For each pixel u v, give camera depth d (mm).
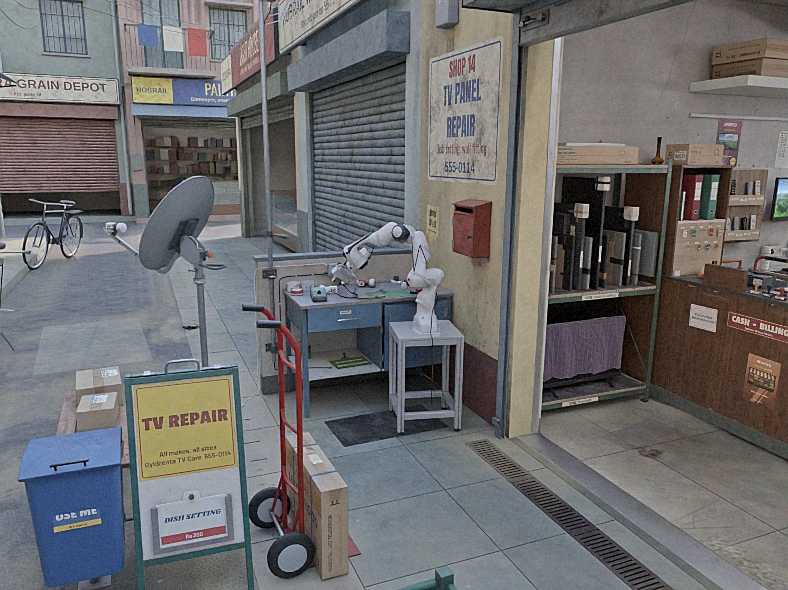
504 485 3327
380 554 2742
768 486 3337
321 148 7578
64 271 9324
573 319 4509
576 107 4340
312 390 4657
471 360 4259
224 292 7974
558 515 3051
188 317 6729
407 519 3008
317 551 2590
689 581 2581
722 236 4421
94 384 3152
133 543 2806
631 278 4311
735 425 3904
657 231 4381
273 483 3330
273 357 4459
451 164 4308
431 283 3884
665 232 4315
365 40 5105
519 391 3841
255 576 2600
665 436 3929
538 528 2943
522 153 3511
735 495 3245
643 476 3432
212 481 2425
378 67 5582
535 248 3669
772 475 3454
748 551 2782
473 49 3916
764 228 5313
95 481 2184
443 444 3797
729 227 4898
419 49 4637
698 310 4100
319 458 2749
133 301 7446
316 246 8134
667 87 4608
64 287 8201
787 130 5178
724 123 4893
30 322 6482
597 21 2748
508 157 3534
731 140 4958
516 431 3897
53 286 8258
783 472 3488
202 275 3772
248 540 2451
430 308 3908
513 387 3817
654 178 4369
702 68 4698
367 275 4686
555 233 4167
